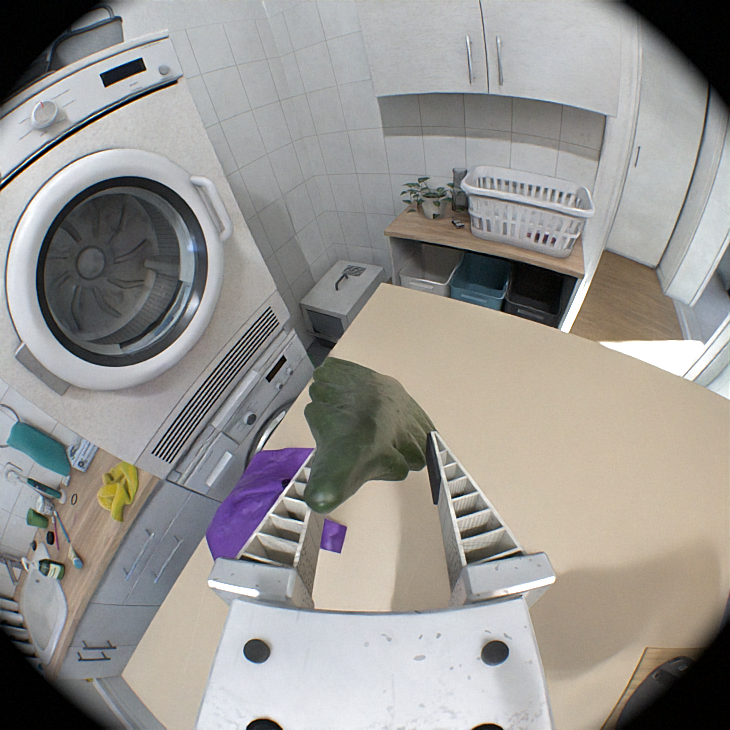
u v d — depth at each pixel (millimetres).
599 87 402
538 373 649
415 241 1485
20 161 155
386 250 1735
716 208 882
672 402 498
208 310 561
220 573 70
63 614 382
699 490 350
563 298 1103
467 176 935
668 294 1677
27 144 150
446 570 446
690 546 291
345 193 1523
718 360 830
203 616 432
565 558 399
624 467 461
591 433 529
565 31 315
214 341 652
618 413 535
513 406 615
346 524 534
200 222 477
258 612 51
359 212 1593
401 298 890
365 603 433
